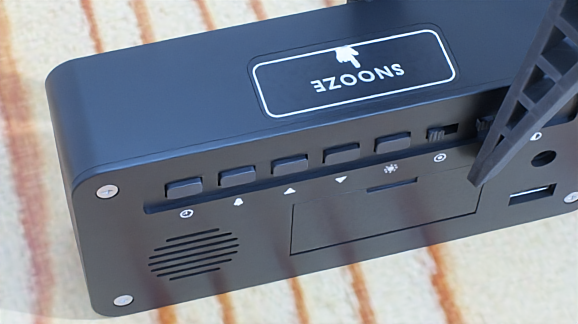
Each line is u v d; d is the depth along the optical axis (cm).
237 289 38.8
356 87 33.8
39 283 39.3
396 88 33.8
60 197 40.9
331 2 45.1
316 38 34.7
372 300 38.7
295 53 34.5
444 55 34.3
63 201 40.9
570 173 38.2
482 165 35.0
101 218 34.1
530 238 39.8
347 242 38.2
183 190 34.1
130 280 37.0
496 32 34.7
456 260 39.4
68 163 33.2
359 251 38.8
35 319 38.6
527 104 32.2
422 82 33.9
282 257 38.0
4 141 42.2
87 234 34.6
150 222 34.8
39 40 44.4
